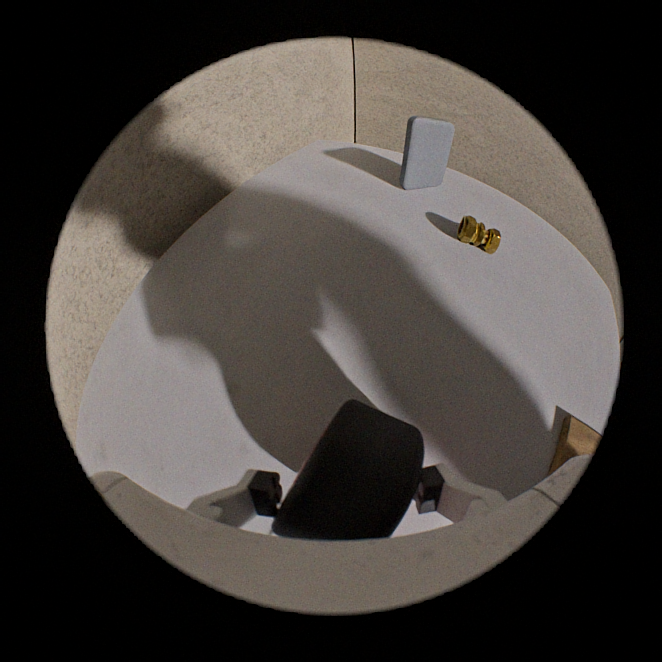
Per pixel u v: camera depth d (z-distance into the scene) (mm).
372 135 611
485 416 154
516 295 207
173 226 297
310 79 311
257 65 176
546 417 142
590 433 100
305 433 158
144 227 244
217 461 146
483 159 478
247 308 210
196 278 233
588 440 97
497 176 496
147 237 258
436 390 168
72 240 113
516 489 116
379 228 255
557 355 170
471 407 159
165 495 124
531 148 309
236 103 236
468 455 141
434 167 268
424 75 297
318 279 222
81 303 171
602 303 199
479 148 453
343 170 333
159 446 147
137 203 208
